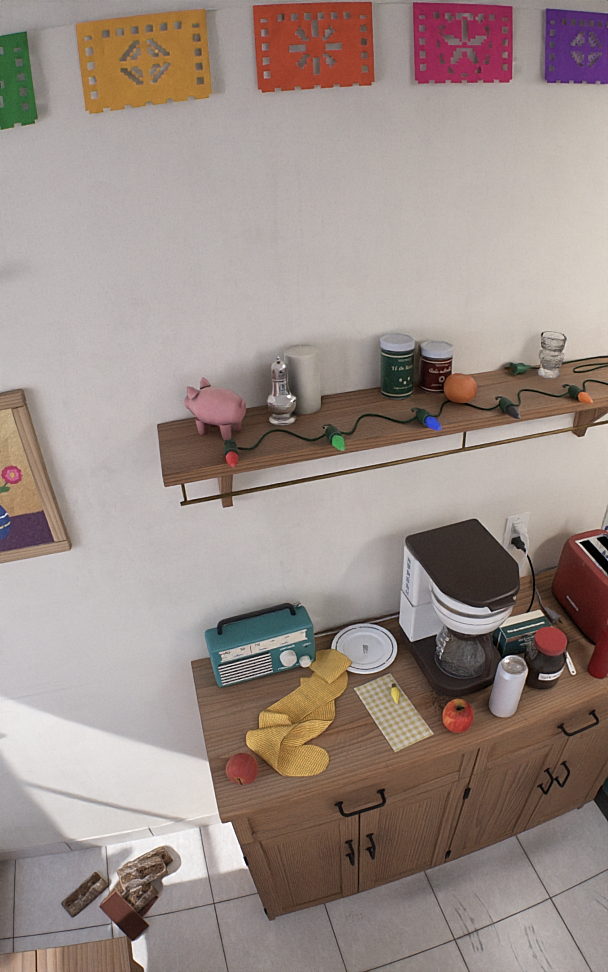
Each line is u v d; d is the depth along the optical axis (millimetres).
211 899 1634
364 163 950
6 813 1565
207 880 1691
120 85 766
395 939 1508
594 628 1372
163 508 1185
